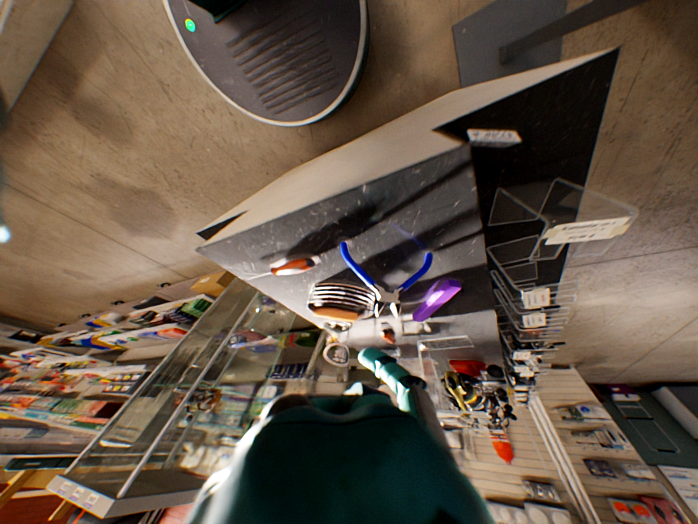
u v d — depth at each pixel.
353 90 0.748
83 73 0.853
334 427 0.071
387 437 0.065
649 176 0.998
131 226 1.538
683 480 3.034
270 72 0.645
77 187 1.300
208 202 1.315
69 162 1.171
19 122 1.022
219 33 0.588
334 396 0.113
